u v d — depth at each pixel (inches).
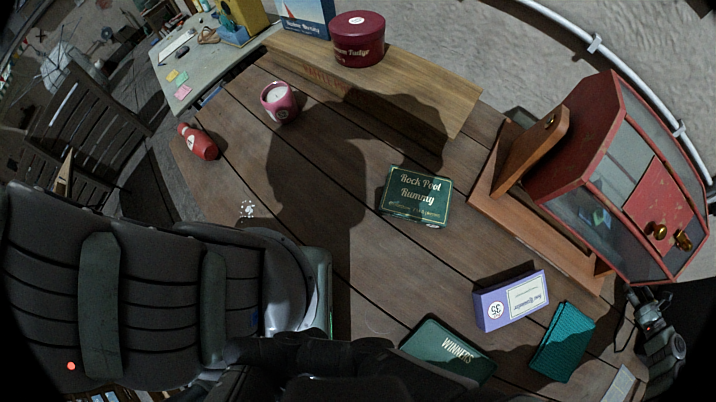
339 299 13.09
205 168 18.61
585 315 9.30
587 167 6.03
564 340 8.62
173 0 77.41
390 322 12.12
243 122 20.81
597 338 7.68
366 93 16.95
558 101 15.34
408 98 15.49
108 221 2.74
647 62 5.70
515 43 14.85
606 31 7.50
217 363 3.92
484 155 17.24
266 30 30.00
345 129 19.32
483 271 13.06
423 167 17.33
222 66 26.56
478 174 16.51
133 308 2.36
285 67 23.26
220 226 6.70
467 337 10.94
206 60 28.40
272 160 18.42
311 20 18.36
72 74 23.46
